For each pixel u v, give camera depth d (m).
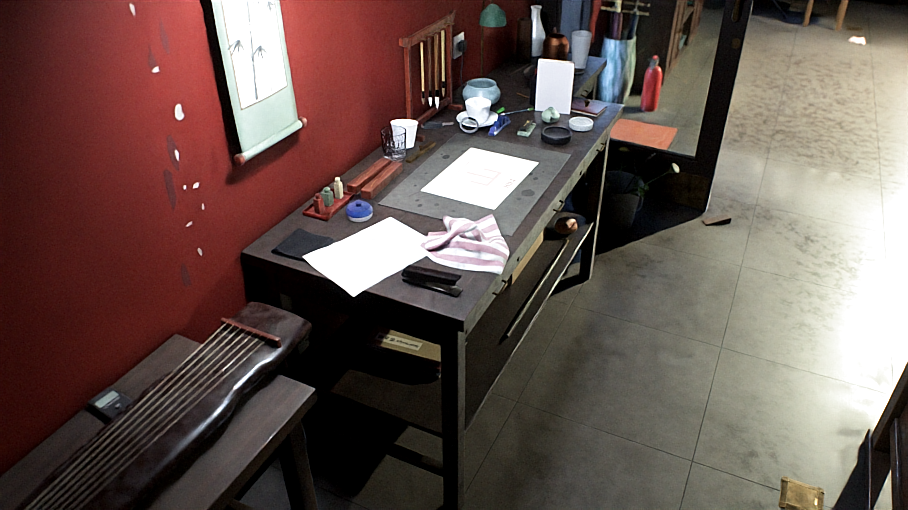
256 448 1.359
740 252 3.160
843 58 5.445
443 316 1.578
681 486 2.103
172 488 1.279
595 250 3.184
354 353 2.177
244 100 1.618
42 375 1.340
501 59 3.115
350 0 1.966
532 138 2.357
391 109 2.332
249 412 1.438
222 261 1.747
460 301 1.615
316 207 1.933
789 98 4.729
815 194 3.606
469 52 2.786
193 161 1.572
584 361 2.571
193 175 1.583
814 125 4.348
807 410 2.352
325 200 1.968
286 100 1.755
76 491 1.193
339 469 2.171
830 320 2.750
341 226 1.895
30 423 1.340
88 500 1.179
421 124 2.441
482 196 2.018
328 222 1.913
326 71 1.948
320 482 2.130
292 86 1.768
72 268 1.346
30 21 1.147
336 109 2.039
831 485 2.094
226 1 1.490
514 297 2.408
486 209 1.958
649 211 3.471
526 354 2.606
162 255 1.556
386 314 1.717
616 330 2.715
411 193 2.038
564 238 2.718
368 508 2.051
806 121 4.400
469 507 2.051
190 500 1.257
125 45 1.331
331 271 1.717
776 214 3.439
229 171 1.689
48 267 1.296
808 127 4.322
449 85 2.525
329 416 2.356
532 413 2.360
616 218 3.265
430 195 2.027
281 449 1.544
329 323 2.308
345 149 2.136
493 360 2.145
